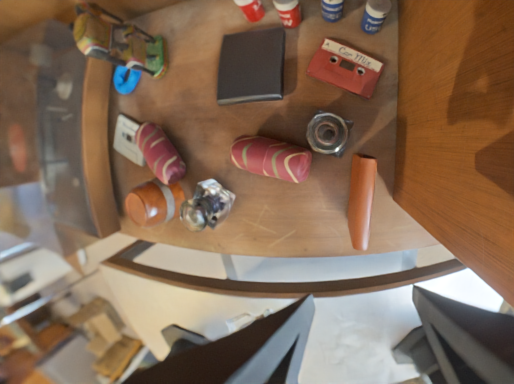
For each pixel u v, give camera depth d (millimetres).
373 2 191
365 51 254
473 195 120
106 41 66
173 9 161
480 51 105
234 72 200
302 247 269
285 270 685
